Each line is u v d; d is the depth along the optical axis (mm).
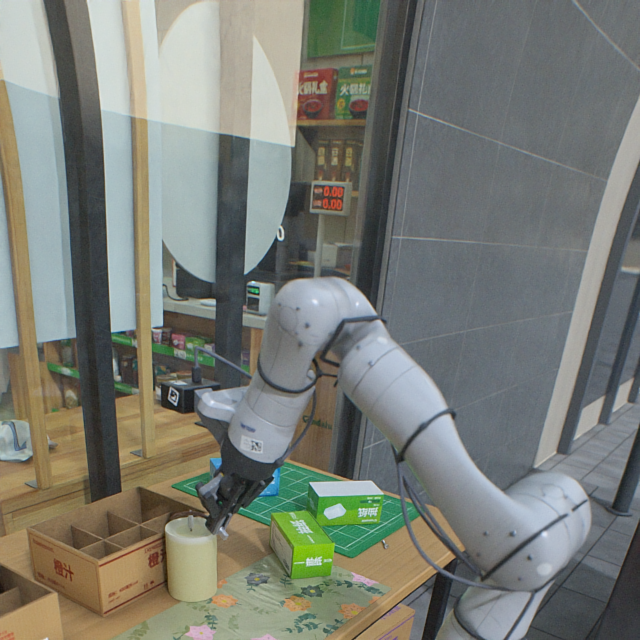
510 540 593
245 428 748
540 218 2534
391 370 624
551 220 2638
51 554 925
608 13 2295
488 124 1924
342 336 672
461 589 2585
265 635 904
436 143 1738
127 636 879
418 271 1929
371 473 2189
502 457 3295
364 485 1242
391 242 1757
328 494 1191
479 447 2959
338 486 1228
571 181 2654
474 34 1693
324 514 1204
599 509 3422
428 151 1723
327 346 662
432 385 630
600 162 2846
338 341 677
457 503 617
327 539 1037
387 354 627
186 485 1339
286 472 1444
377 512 1229
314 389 766
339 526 1223
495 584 717
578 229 2954
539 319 2969
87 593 912
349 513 1216
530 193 2366
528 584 609
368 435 2070
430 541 1201
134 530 1010
